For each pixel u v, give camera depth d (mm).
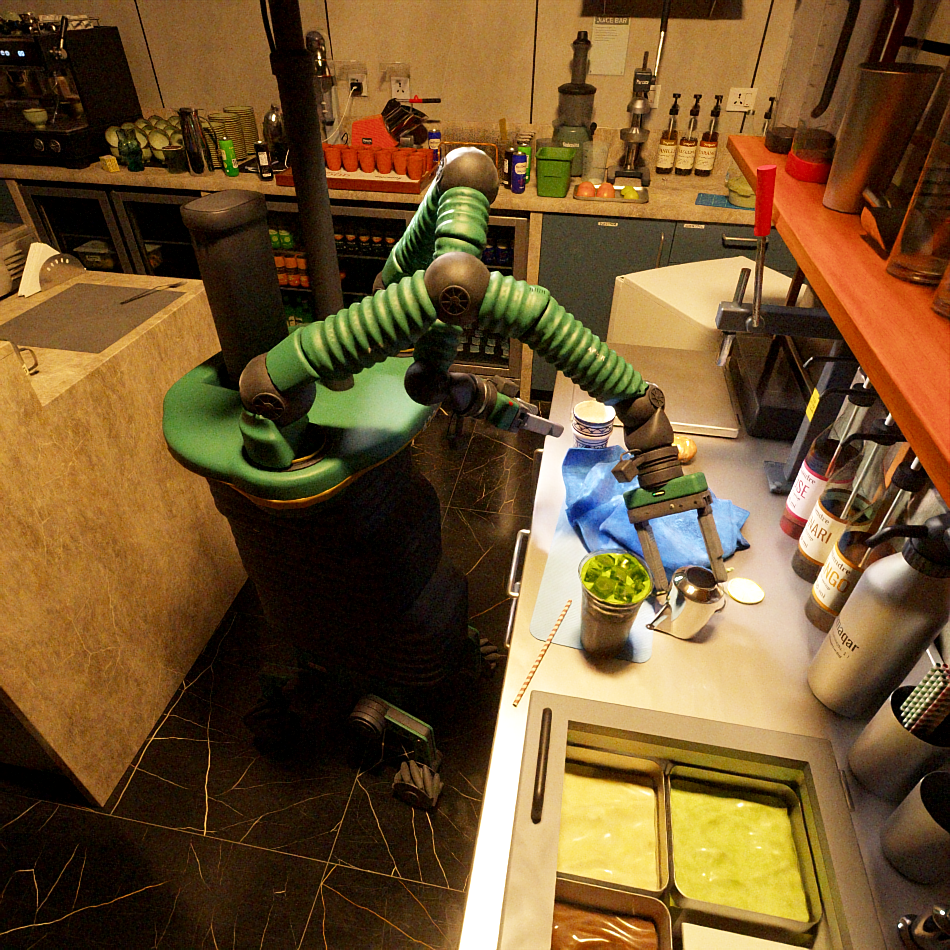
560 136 2652
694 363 1498
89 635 1446
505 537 2339
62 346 1440
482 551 2280
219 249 984
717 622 923
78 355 1409
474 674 1780
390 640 1366
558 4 2560
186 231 3372
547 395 3082
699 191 2578
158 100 3080
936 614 672
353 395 1110
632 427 903
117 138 2851
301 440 979
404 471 1302
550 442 1280
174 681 1805
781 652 883
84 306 1616
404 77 2818
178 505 1722
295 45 805
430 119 2905
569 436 1297
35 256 1662
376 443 1011
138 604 1605
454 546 2299
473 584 2155
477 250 901
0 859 1471
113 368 1419
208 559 1904
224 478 972
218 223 957
